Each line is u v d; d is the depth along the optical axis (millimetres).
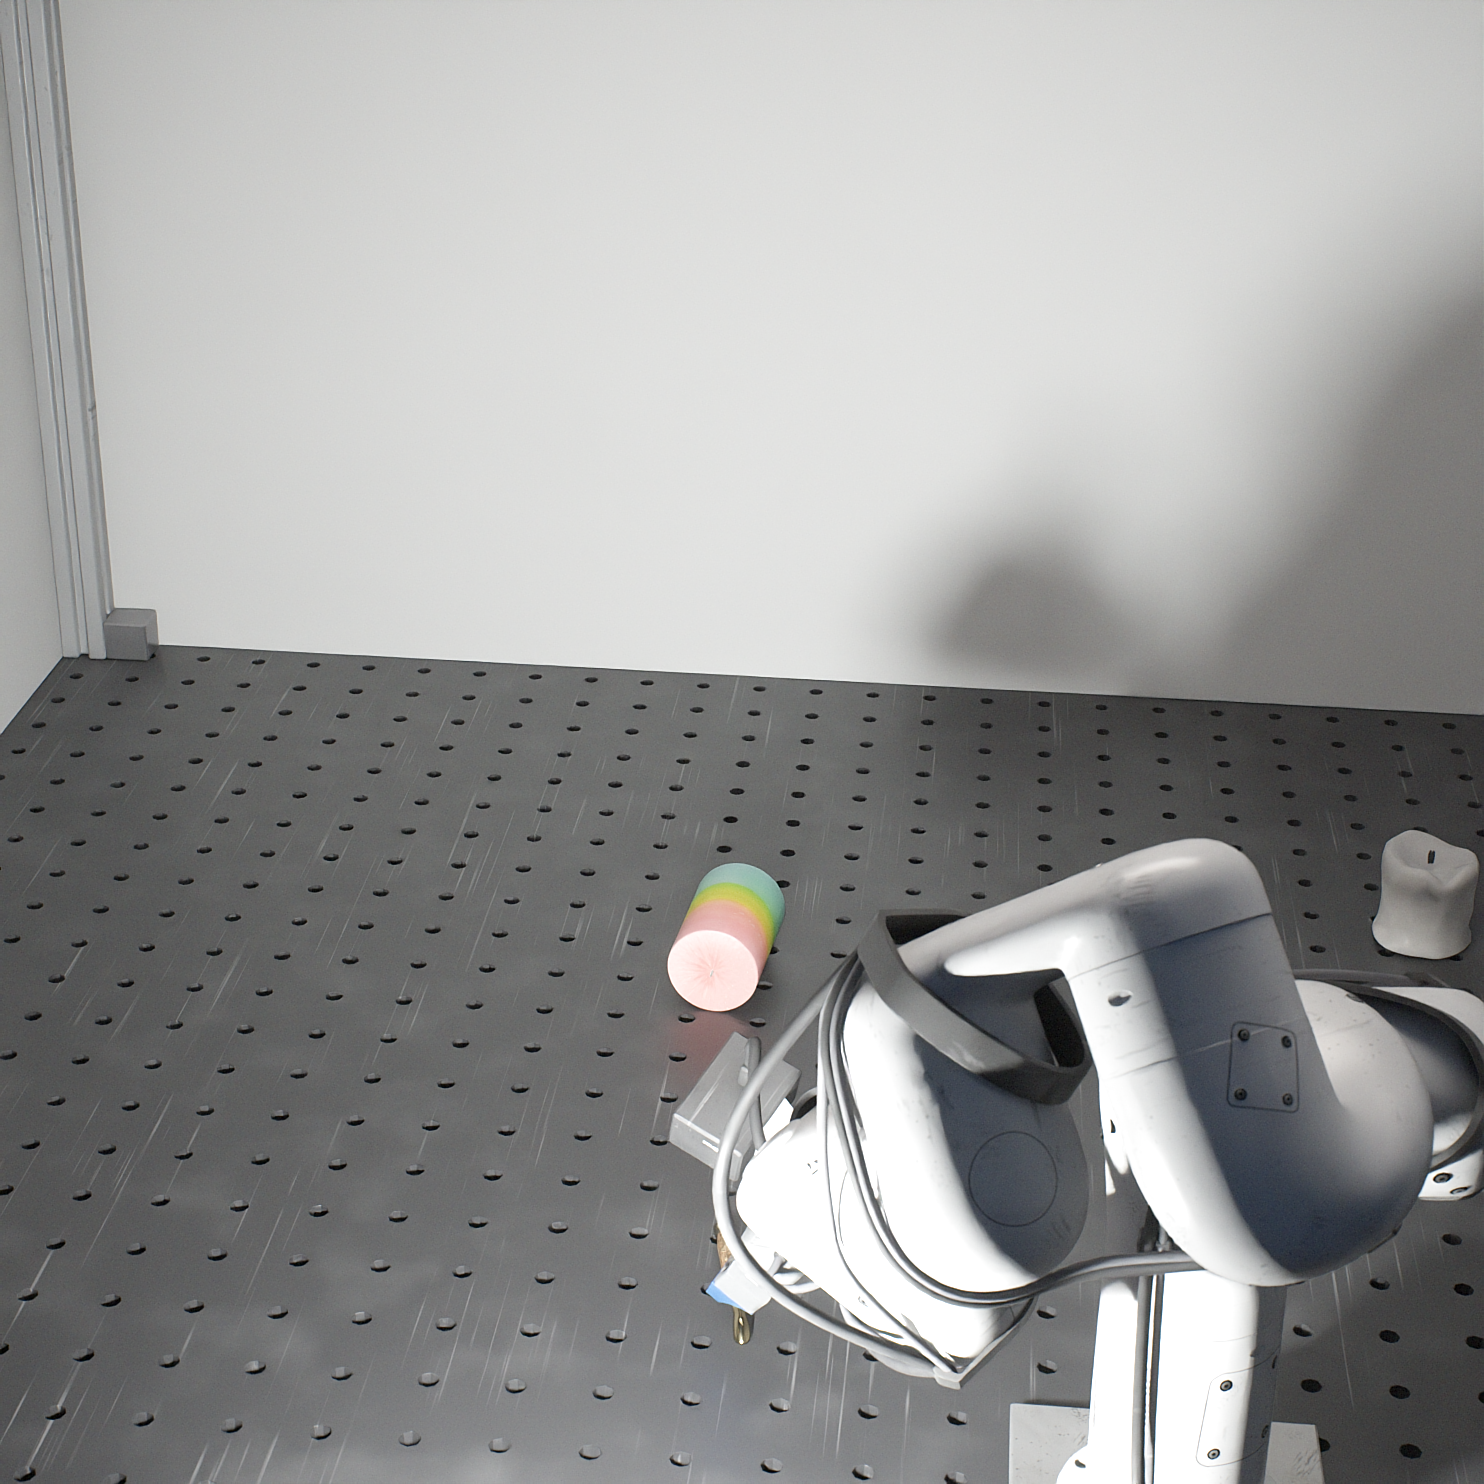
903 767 2309
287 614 2486
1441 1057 1205
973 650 2442
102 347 2392
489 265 2330
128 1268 1663
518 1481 1497
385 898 2086
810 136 2259
